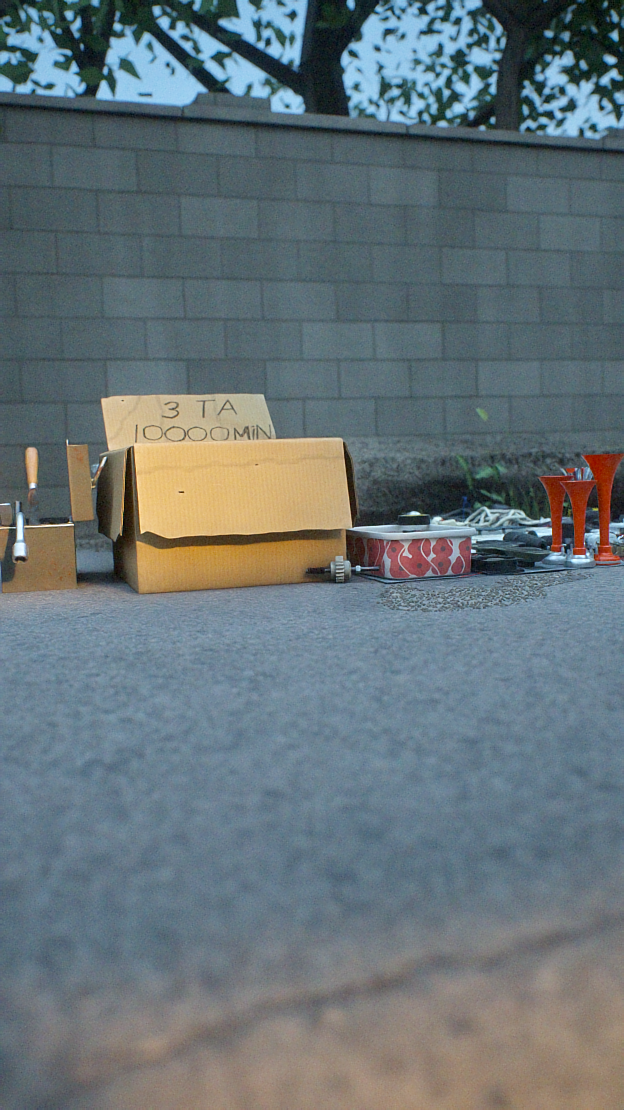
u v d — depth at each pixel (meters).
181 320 4.843
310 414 5.080
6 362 4.604
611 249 5.565
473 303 5.323
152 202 4.762
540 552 1.869
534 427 5.489
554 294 5.472
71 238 4.657
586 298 5.536
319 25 6.480
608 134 5.603
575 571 1.845
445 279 5.263
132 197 4.731
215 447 1.738
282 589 1.729
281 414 5.032
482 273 5.328
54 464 4.702
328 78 7.498
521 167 5.358
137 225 4.747
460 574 1.819
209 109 4.787
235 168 4.876
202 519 1.710
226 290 4.902
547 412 5.508
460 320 5.306
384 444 3.863
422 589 1.649
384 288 5.160
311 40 7.489
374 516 3.201
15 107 4.542
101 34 5.032
